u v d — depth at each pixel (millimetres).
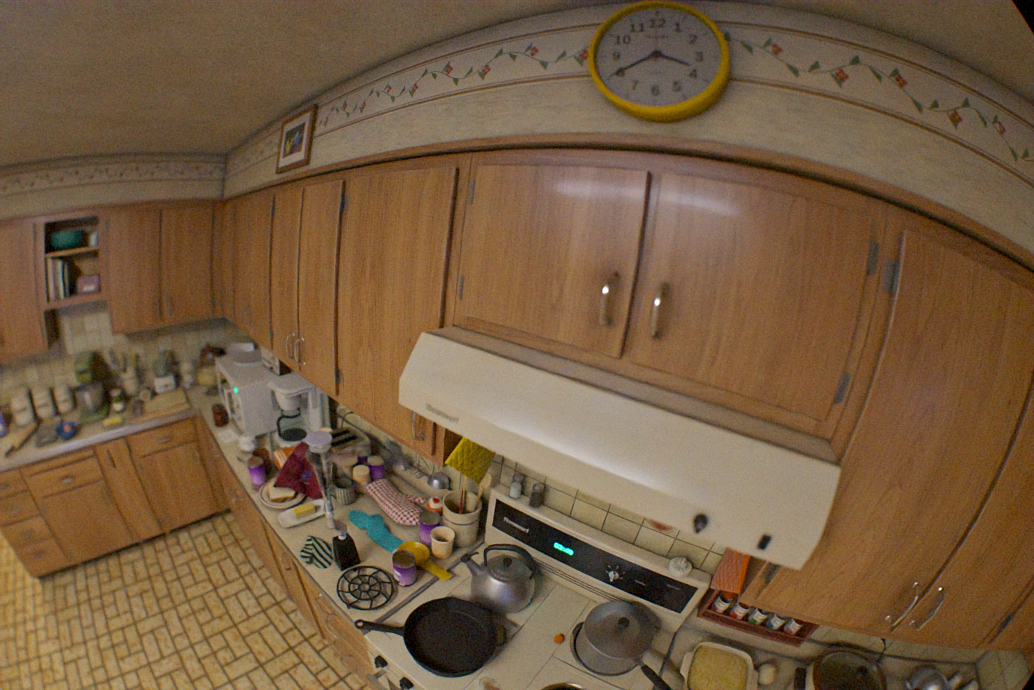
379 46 671
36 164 622
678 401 525
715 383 506
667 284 522
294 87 870
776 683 581
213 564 1577
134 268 1382
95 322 1373
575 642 861
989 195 154
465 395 632
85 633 650
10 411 814
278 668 1127
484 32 590
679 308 521
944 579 230
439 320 813
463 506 1263
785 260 412
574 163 585
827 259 372
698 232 481
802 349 417
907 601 280
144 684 653
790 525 347
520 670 755
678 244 503
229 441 1500
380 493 1361
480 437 613
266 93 877
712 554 822
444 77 670
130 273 1367
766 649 709
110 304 1301
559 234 613
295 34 550
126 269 1338
